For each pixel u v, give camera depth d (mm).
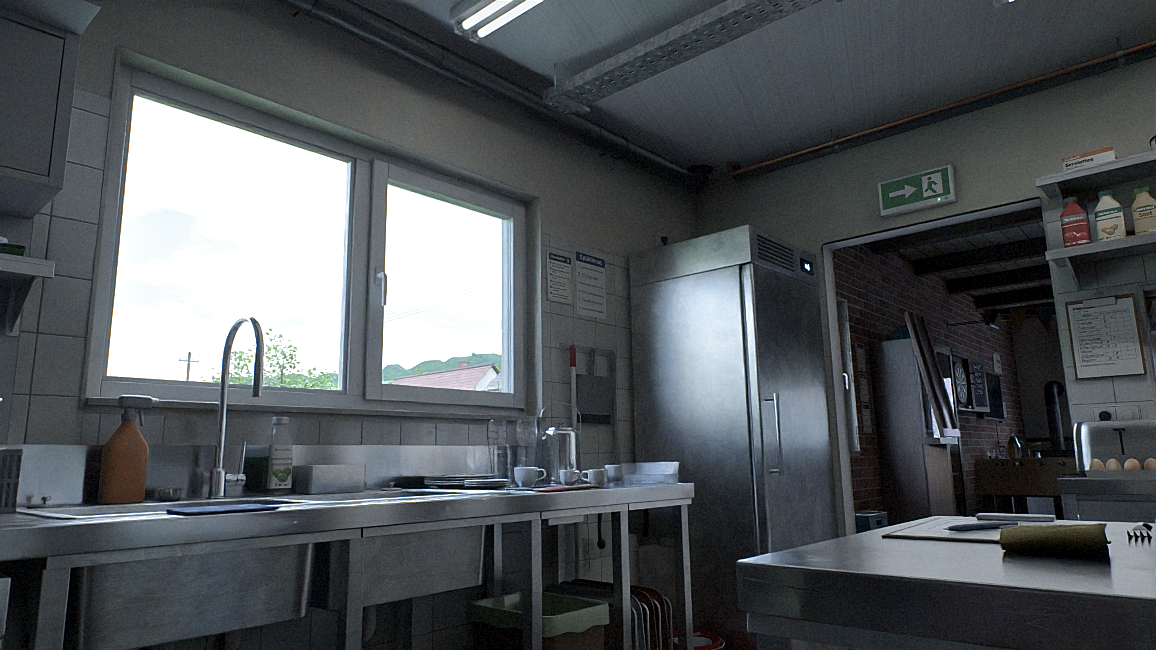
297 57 2434
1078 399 2901
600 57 2905
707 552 3133
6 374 1740
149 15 2096
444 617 2572
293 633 2168
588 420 3248
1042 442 9894
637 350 3523
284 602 1610
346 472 2222
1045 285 8475
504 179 3090
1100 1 2603
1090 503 2375
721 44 2604
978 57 2957
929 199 3332
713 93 3210
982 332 9000
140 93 2141
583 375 3210
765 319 3183
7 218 1782
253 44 2323
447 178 2965
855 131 3614
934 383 5282
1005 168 3180
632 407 3540
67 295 1854
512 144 3156
